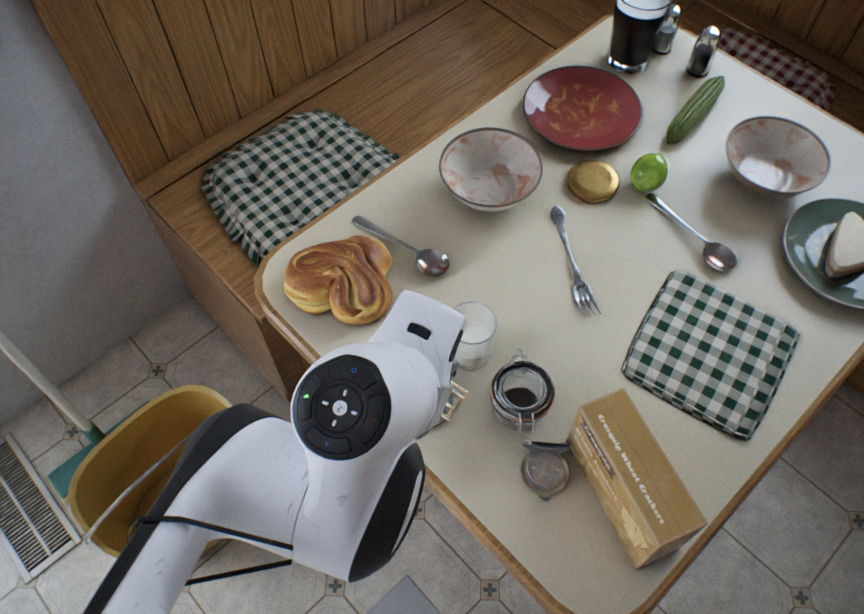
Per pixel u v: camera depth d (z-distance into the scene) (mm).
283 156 1535
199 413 1597
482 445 932
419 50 1760
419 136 1612
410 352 614
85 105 1362
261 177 1524
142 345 1846
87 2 1224
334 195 1489
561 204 1137
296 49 1623
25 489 1650
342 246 1039
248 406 593
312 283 1004
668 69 1297
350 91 1686
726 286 1058
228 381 1794
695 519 774
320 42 1661
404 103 1666
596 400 846
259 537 518
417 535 1600
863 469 1678
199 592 1539
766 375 978
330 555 530
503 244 1097
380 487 530
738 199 1142
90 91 1331
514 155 1145
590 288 1056
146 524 492
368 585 1546
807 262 1067
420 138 1609
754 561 1572
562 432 941
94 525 1294
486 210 1079
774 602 1528
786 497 1644
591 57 1313
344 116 1644
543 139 1209
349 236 1105
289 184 1499
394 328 646
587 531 876
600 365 991
